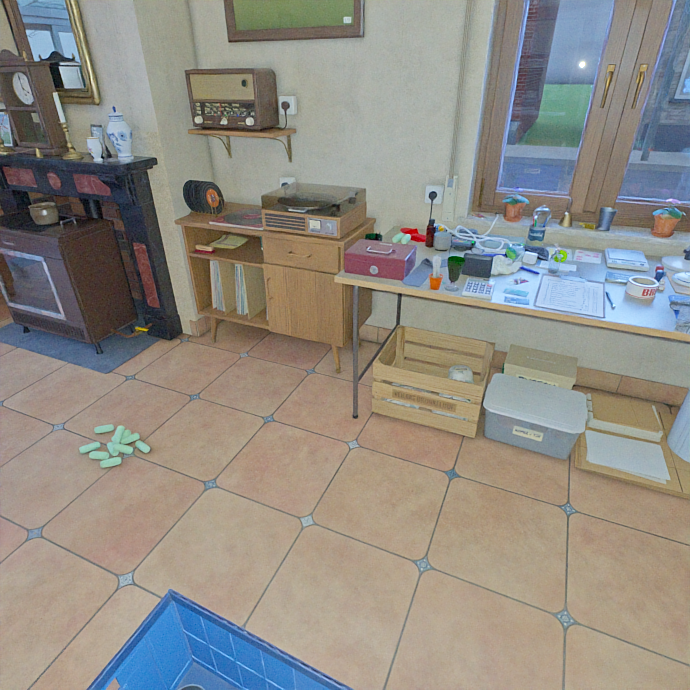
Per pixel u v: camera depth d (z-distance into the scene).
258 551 1.626
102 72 2.301
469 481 1.893
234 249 2.623
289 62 2.279
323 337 2.446
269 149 2.545
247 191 2.731
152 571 1.564
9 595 1.497
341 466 1.972
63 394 2.432
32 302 2.802
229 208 2.660
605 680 1.274
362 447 2.072
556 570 1.554
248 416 2.263
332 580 1.531
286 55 2.269
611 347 2.300
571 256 2.012
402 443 2.089
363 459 2.006
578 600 1.466
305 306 2.396
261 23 2.238
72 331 2.713
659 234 1.990
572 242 2.144
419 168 2.267
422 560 1.590
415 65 2.062
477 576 1.538
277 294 2.435
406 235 2.188
